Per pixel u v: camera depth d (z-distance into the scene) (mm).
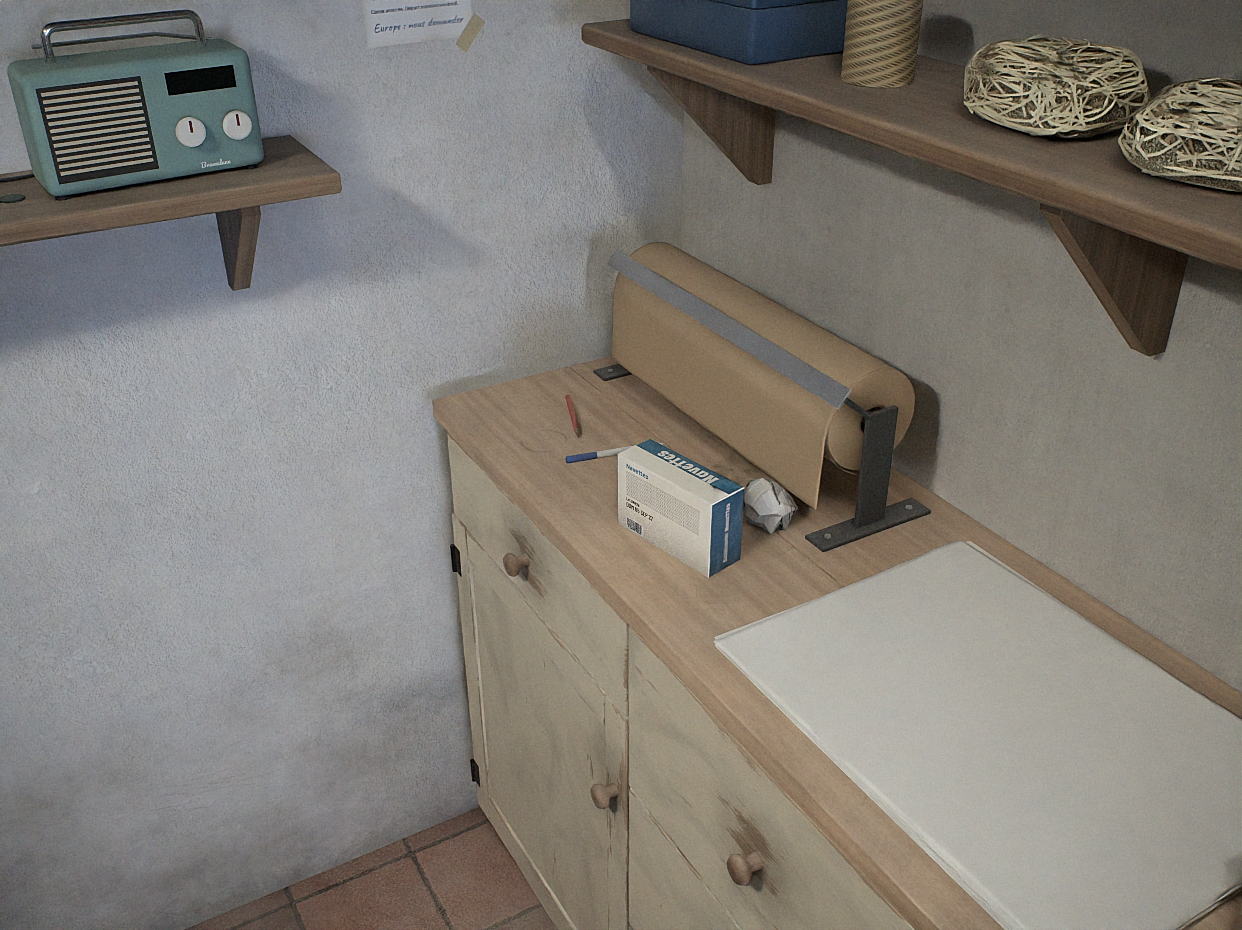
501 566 1679
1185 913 932
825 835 1074
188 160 1321
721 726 1200
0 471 1512
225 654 1803
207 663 1794
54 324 1467
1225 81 892
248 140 1349
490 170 1674
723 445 1614
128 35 1303
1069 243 1028
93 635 1678
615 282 1717
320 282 1619
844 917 1080
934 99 1150
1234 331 1087
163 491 1636
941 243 1387
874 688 1164
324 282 1622
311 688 1914
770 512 1400
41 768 1729
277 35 1451
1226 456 1127
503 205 1708
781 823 1140
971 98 1064
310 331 1643
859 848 1009
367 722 2005
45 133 1228
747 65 1290
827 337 1427
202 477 1656
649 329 1654
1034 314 1290
